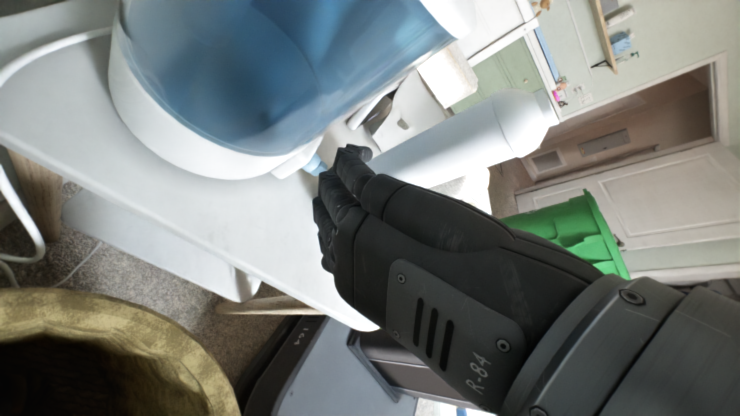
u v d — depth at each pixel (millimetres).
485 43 1272
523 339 60
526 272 65
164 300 621
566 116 2864
